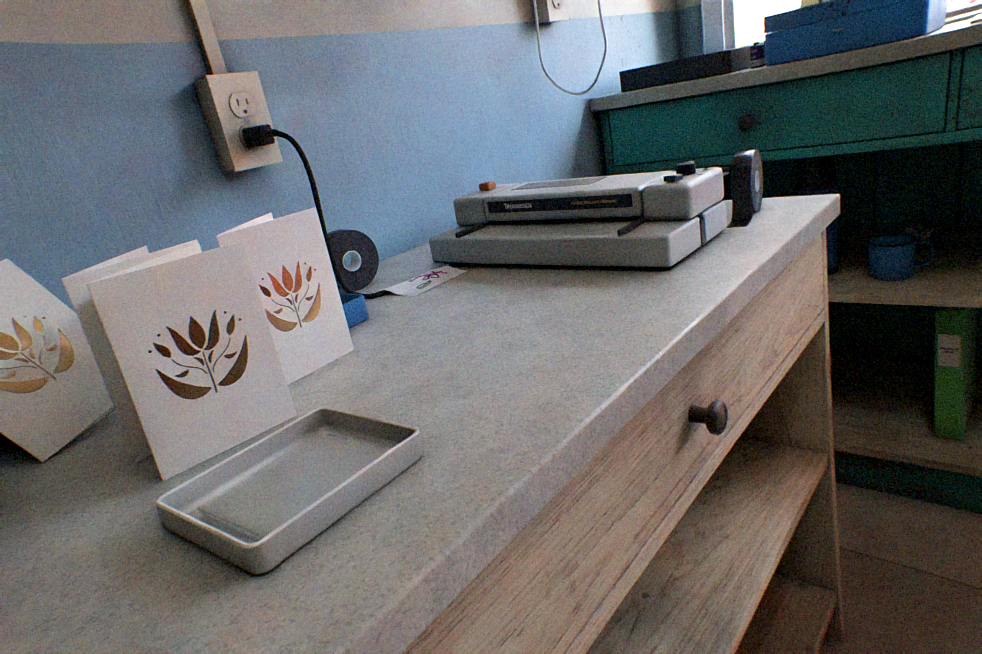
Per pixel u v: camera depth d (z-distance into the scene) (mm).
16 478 535
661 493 585
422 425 490
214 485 445
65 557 414
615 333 595
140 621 344
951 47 1134
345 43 1012
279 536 361
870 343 1834
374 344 686
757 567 852
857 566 1311
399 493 409
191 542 401
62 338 595
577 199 853
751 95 1347
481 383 543
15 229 710
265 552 355
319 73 979
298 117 955
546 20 1356
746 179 890
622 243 763
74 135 745
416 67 1125
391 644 322
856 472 1519
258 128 832
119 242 783
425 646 362
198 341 489
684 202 769
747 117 1337
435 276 901
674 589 840
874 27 1196
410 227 1133
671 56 1862
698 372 636
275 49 923
